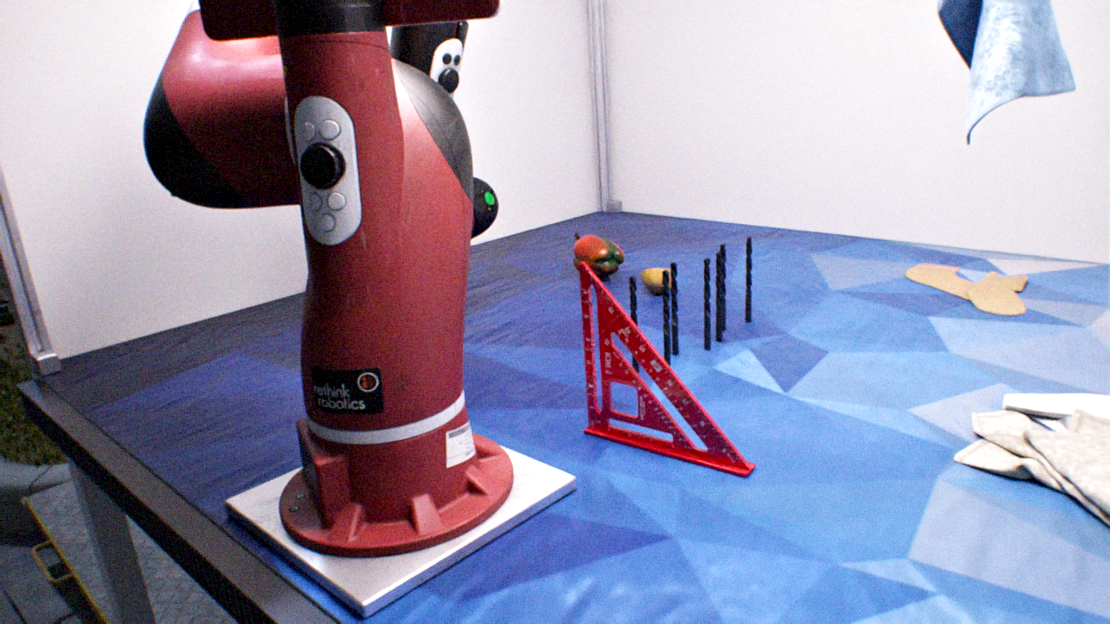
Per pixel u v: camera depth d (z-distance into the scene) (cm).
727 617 54.9
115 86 115.8
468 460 69.0
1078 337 99.6
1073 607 53.3
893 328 107.0
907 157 146.7
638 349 76.6
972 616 53.2
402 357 61.9
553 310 124.2
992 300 114.1
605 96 190.5
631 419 79.7
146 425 92.1
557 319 119.9
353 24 56.4
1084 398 79.8
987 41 59.2
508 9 167.7
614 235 172.5
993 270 129.8
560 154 186.8
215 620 182.8
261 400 97.1
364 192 58.9
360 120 57.8
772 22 157.5
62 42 109.8
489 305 129.0
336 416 62.7
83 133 113.8
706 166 177.6
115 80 115.7
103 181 116.9
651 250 157.5
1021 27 57.2
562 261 153.6
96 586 188.7
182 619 182.2
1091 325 103.3
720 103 170.7
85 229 116.2
